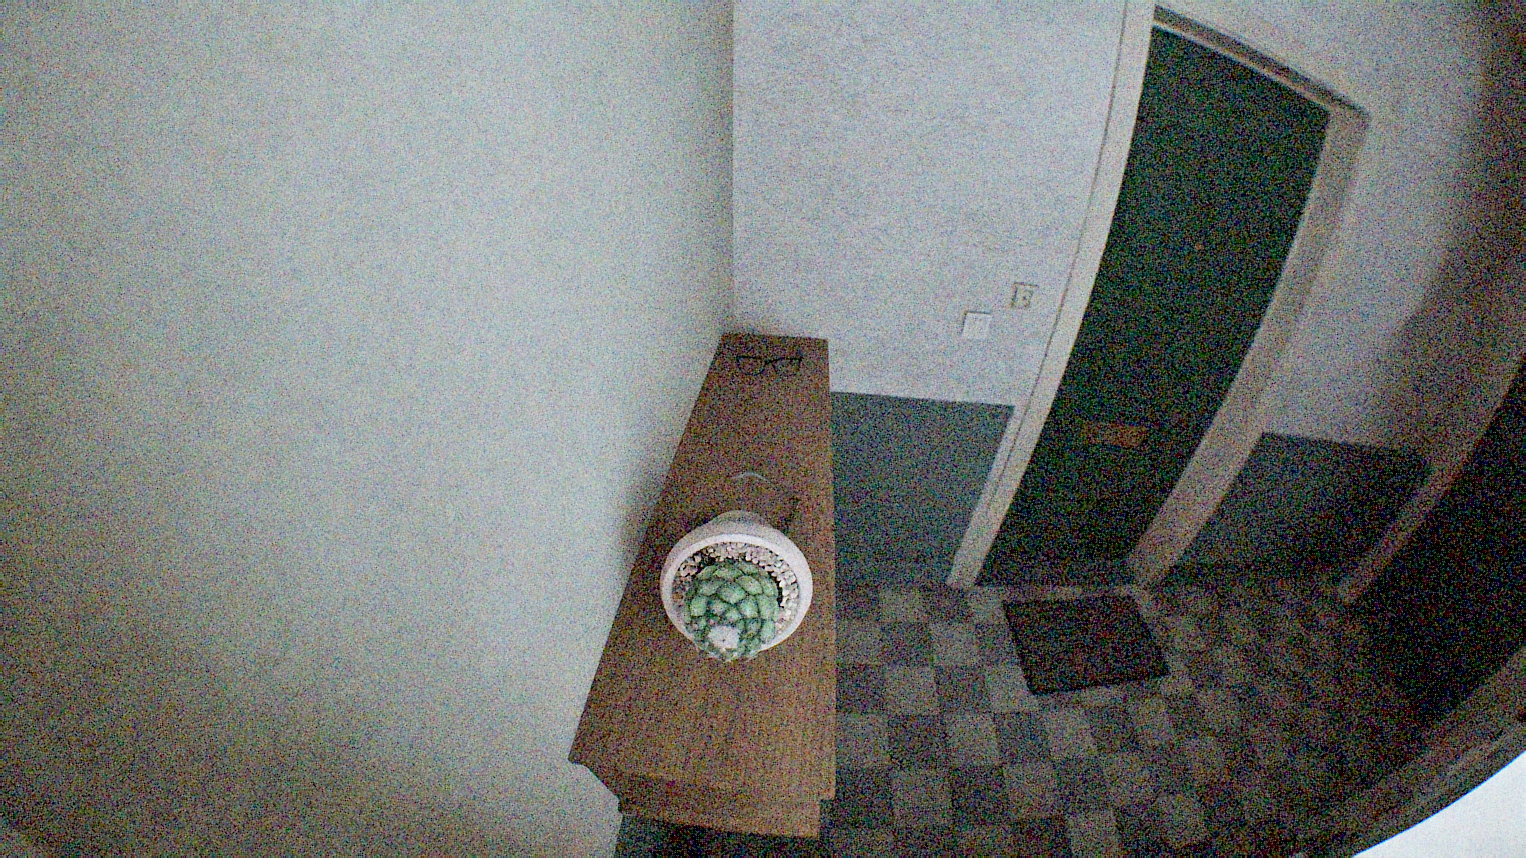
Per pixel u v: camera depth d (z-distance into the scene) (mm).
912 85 948
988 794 1271
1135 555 2000
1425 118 561
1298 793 991
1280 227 1070
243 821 91
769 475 746
